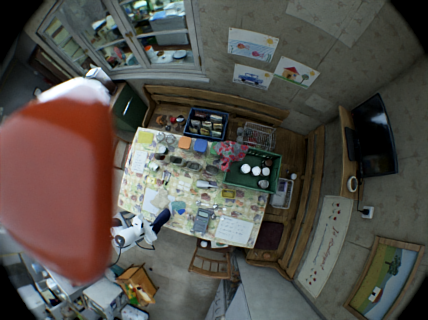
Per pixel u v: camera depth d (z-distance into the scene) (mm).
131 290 1178
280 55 639
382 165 357
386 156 328
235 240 1092
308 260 869
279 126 1555
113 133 111
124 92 1270
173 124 1476
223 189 1134
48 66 631
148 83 1252
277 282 932
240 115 1556
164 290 1630
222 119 1506
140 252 1751
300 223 1177
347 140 602
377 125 378
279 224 1350
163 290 1630
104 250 85
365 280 246
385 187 377
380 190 414
